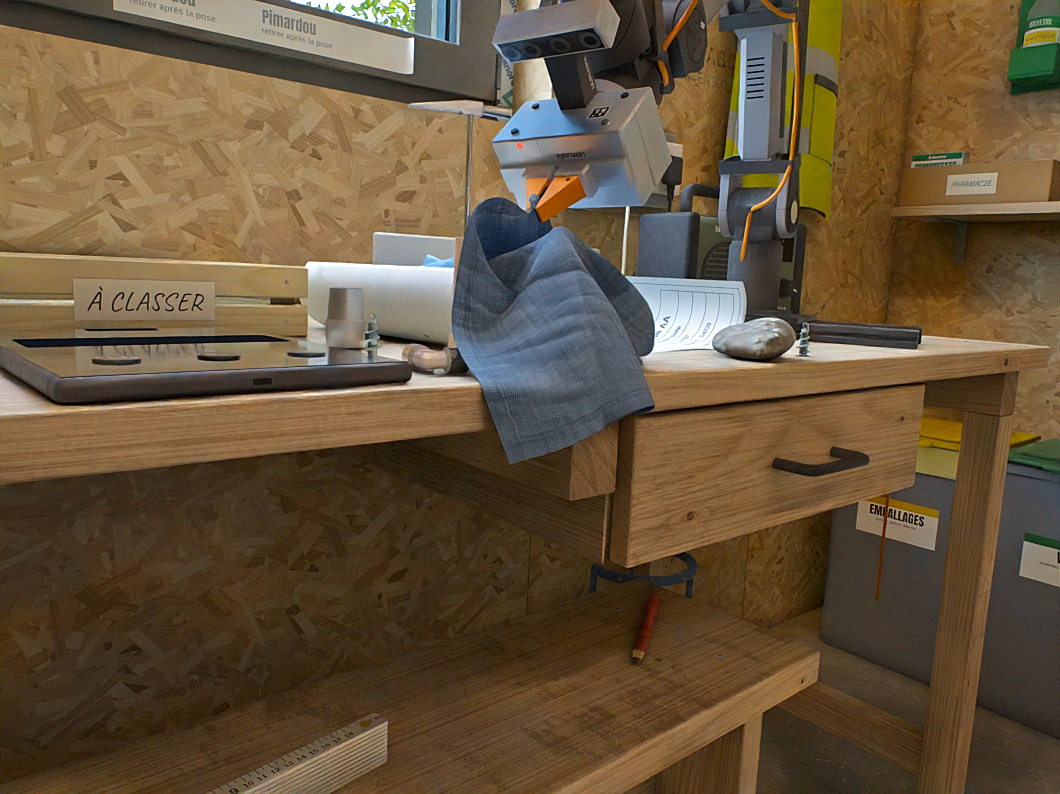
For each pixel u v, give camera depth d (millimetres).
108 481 944
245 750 622
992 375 1017
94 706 969
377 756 607
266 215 1020
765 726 1501
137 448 345
